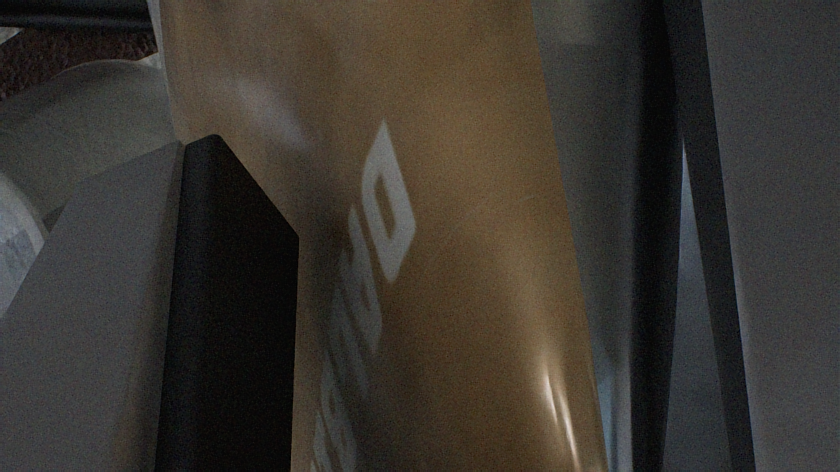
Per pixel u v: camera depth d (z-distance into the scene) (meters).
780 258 0.075
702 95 0.087
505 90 0.087
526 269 0.082
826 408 0.069
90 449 0.087
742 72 0.084
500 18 0.090
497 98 0.087
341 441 0.108
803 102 0.081
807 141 0.079
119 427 0.087
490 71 0.088
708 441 0.513
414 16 0.093
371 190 0.096
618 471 0.077
